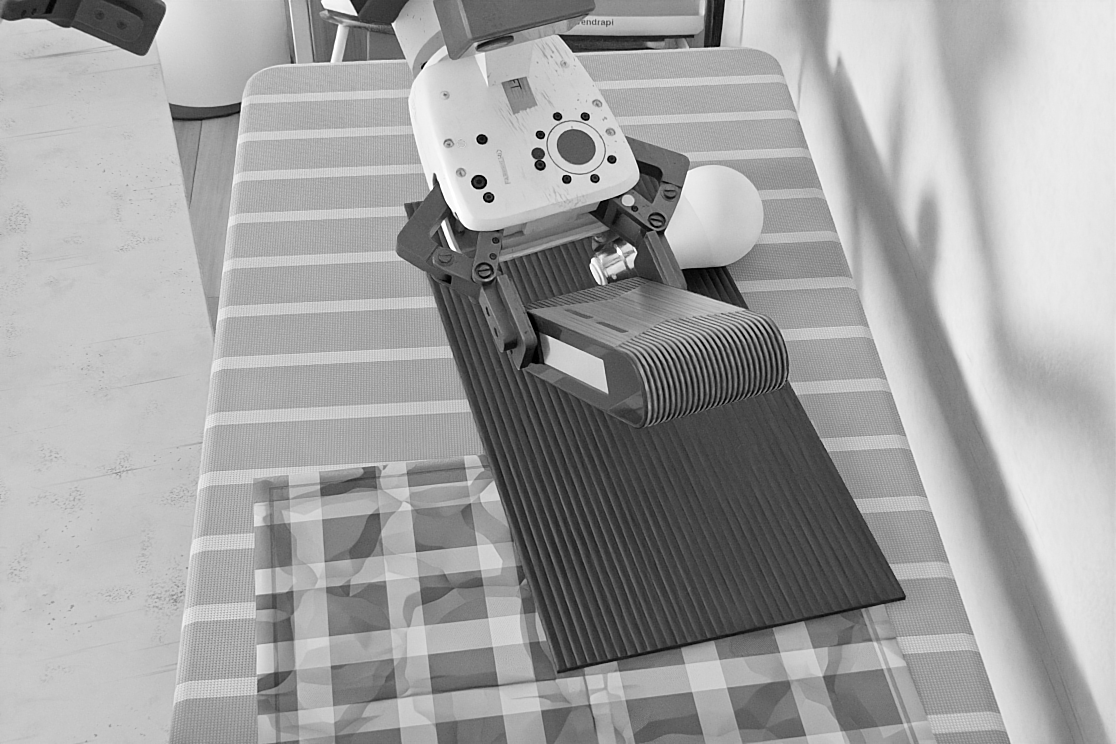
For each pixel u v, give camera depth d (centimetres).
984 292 88.1
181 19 255.4
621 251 94.4
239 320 94.2
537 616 78.1
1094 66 71.7
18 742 84.7
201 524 82.6
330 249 99.1
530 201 82.2
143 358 106.8
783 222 101.3
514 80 84.3
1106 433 72.5
